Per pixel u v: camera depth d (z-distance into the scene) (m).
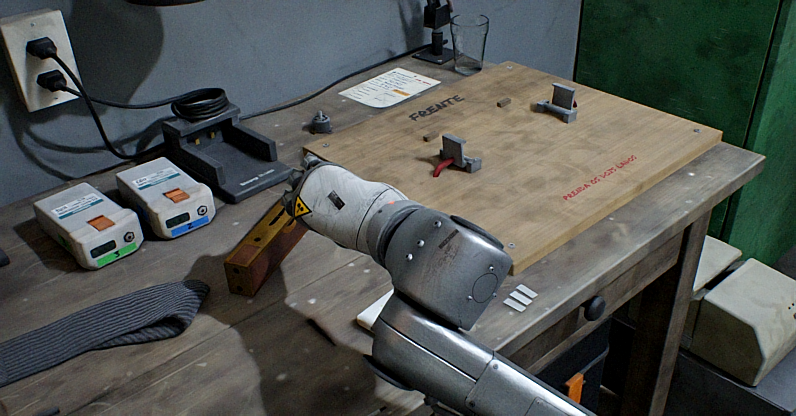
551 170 0.986
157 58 1.082
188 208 0.911
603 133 1.067
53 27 0.931
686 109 1.624
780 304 1.223
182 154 1.034
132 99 1.082
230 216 0.959
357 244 0.673
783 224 1.909
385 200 0.664
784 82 1.512
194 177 1.039
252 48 1.182
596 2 1.688
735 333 1.213
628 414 1.316
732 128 1.561
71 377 0.727
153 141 1.132
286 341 0.757
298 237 0.901
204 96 1.088
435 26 1.336
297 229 0.895
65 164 1.053
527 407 0.565
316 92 1.262
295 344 0.753
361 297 0.811
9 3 0.922
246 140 1.067
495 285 0.586
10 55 0.911
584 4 1.715
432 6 1.351
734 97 1.530
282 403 0.687
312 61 1.273
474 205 0.923
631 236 0.884
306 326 0.775
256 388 0.705
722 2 1.470
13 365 0.738
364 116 1.190
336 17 1.269
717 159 1.027
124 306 0.802
